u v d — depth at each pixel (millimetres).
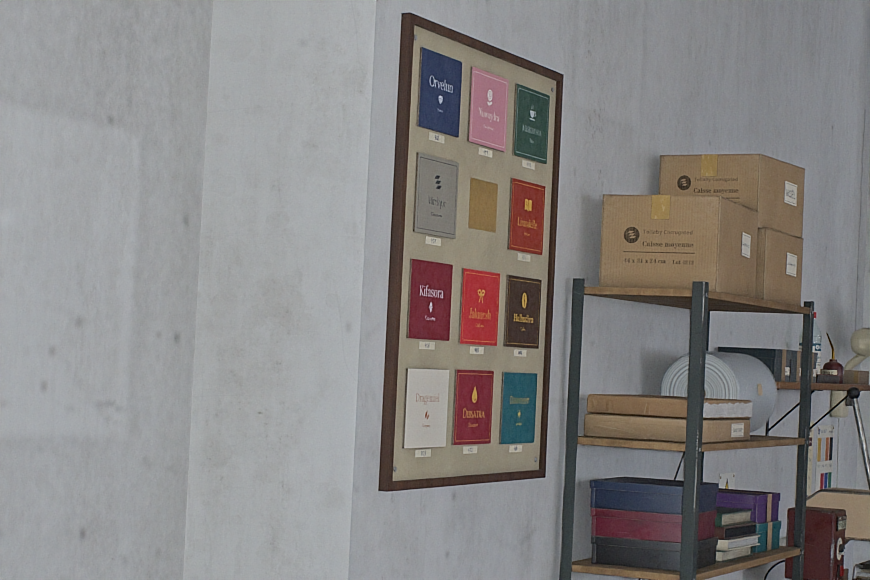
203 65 3947
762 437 5290
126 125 3711
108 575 3697
